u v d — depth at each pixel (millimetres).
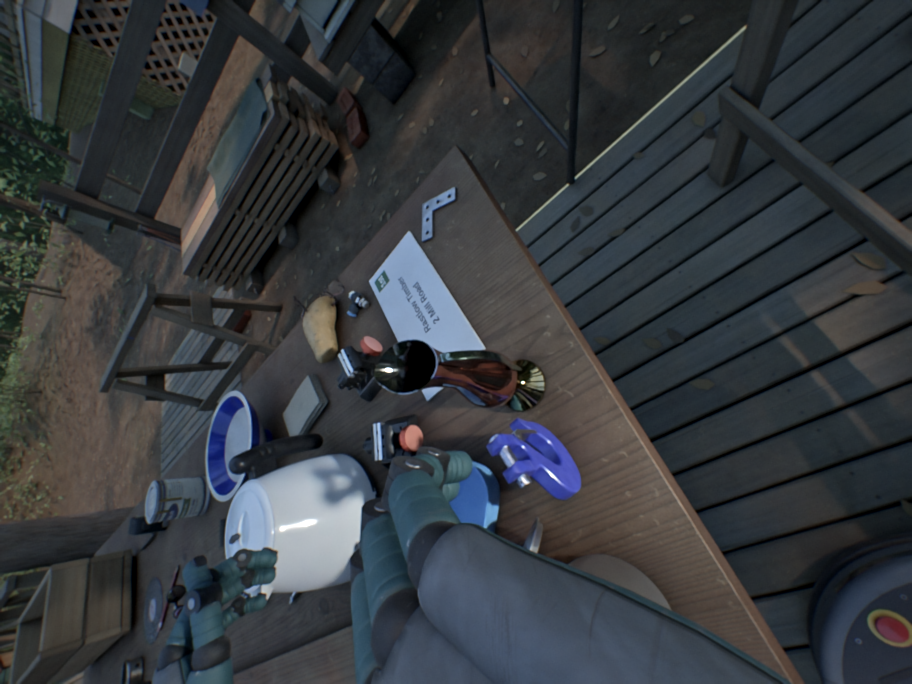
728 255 933
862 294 777
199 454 914
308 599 551
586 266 1165
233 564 292
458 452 143
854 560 658
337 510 437
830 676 580
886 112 796
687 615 270
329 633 510
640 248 1070
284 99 1967
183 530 900
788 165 711
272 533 391
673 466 935
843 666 571
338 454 529
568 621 55
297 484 436
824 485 765
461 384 287
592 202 1186
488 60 1421
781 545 790
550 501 347
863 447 739
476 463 373
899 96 787
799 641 752
